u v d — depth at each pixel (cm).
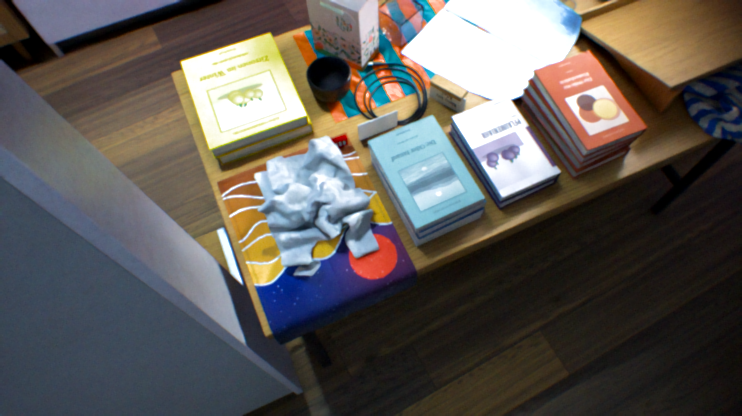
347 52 120.1
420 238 100.8
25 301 53.7
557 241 185.9
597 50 125.1
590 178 110.6
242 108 111.5
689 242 184.8
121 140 207.4
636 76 119.3
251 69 116.0
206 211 193.5
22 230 44.3
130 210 60.4
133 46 228.0
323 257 104.1
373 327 174.2
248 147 112.3
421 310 176.4
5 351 60.9
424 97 119.6
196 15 235.0
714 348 169.2
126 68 222.9
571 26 125.6
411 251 104.4
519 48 125.3
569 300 176.8
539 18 129.2
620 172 111.0
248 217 108.1
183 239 82.6
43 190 41.3
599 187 109.6
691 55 111.4
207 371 102.3
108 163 59.4
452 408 163.1
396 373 167.9
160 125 210.1
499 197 104.9
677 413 161.1
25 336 59.9
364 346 171.7
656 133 115.0
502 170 105.4
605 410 161.9
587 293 177.7
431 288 179.5
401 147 104.3
